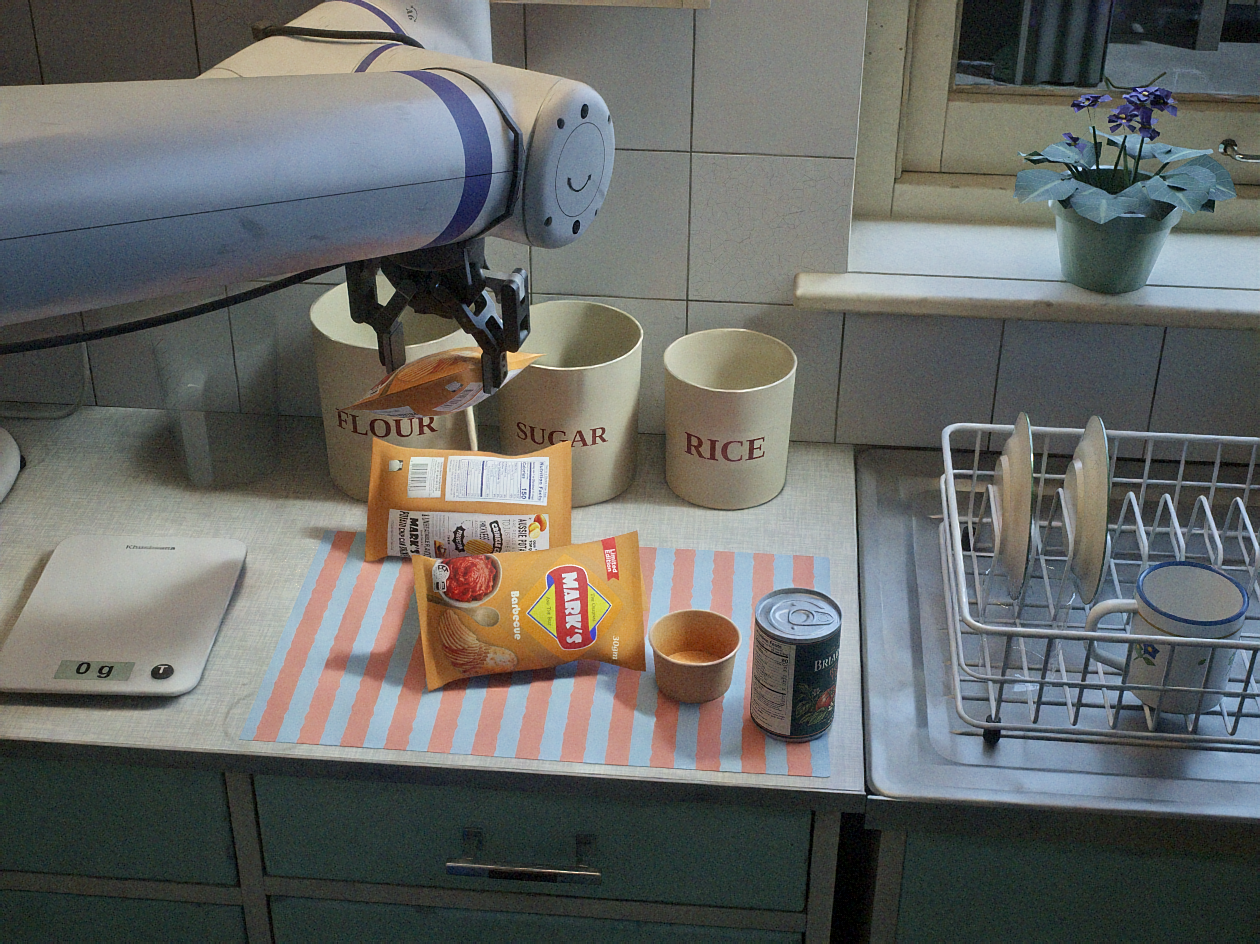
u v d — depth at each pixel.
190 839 1.487
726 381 1.770
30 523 1.688
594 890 1.476
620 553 1.497
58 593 1.564
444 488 1.609
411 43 1.130
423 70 1.019
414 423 1.668
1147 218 1.631
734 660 1.470
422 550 1.622
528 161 1.036
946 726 1.461
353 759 1.409
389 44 1.114
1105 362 1.746
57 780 1.466
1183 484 1.635
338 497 1.729
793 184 1.680
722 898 1.468
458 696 1.475
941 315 1.691
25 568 1.627
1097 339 1.734
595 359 1.772
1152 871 1.420
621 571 1.495
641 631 1.502
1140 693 1.441
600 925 1.497
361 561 1.637
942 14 1.756
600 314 1.746
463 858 1.430
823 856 1.439
